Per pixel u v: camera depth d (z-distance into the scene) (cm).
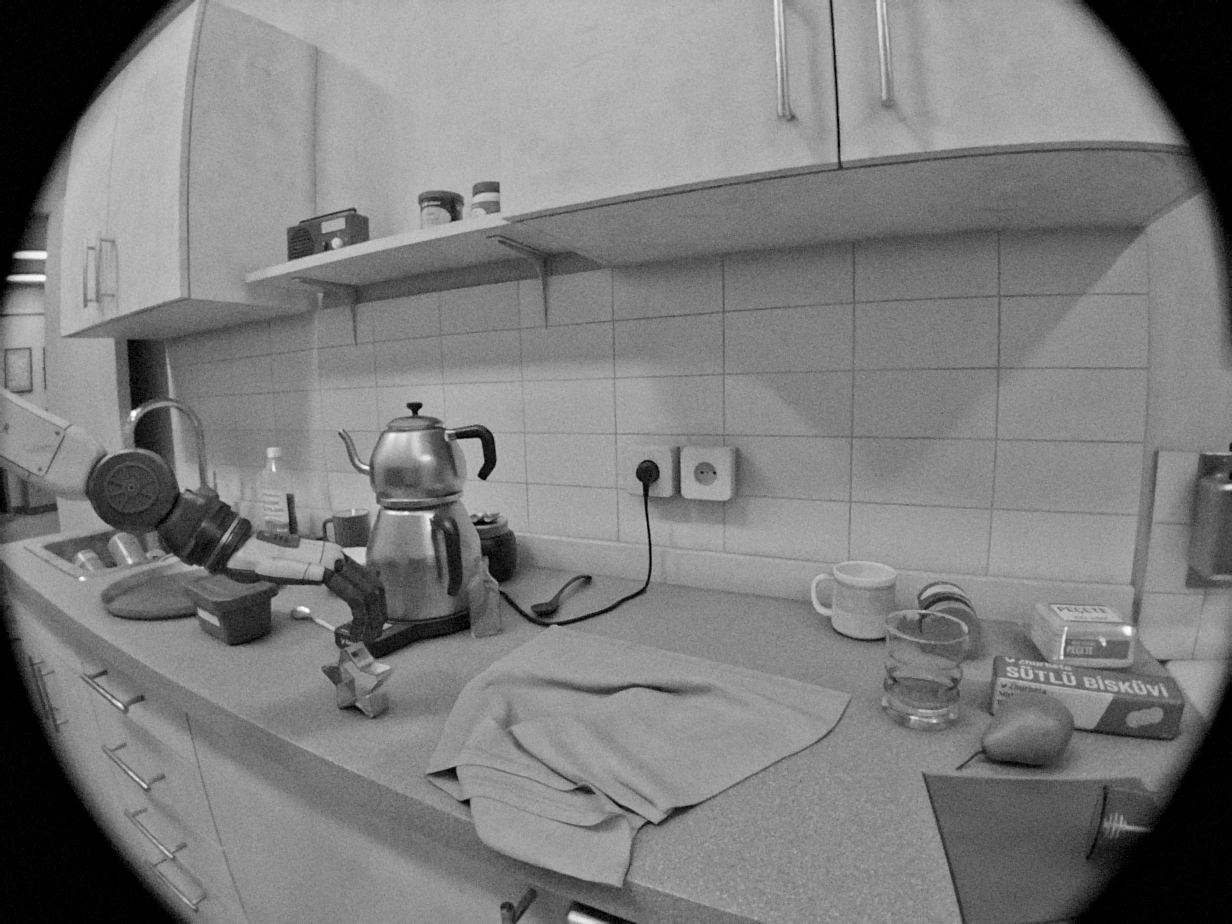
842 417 84.4
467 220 85.7
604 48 59.8
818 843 39.2
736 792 45.5
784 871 36.8
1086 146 43.4
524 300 105.4
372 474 77.5
